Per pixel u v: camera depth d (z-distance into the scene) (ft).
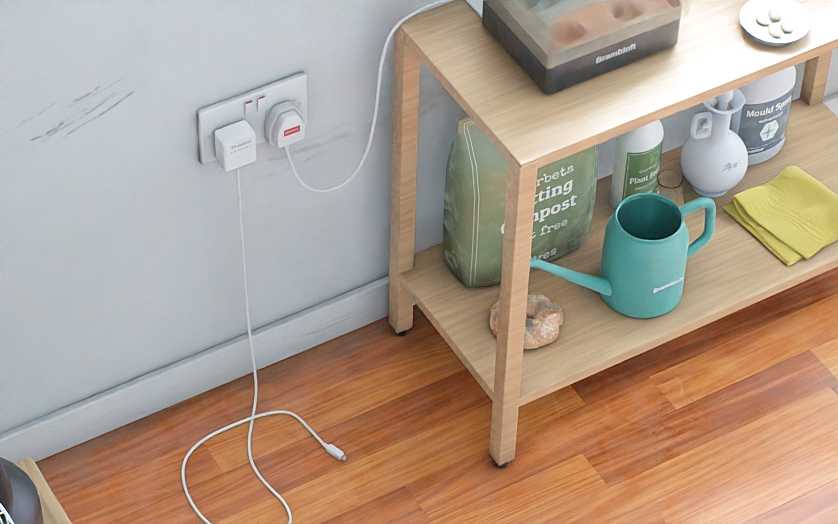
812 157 11.144
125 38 9.081
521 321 9.735
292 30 9.518
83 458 10.374
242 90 9.590
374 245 10.659
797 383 10.757
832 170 11.087
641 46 9.427
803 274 10.637
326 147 10.072
